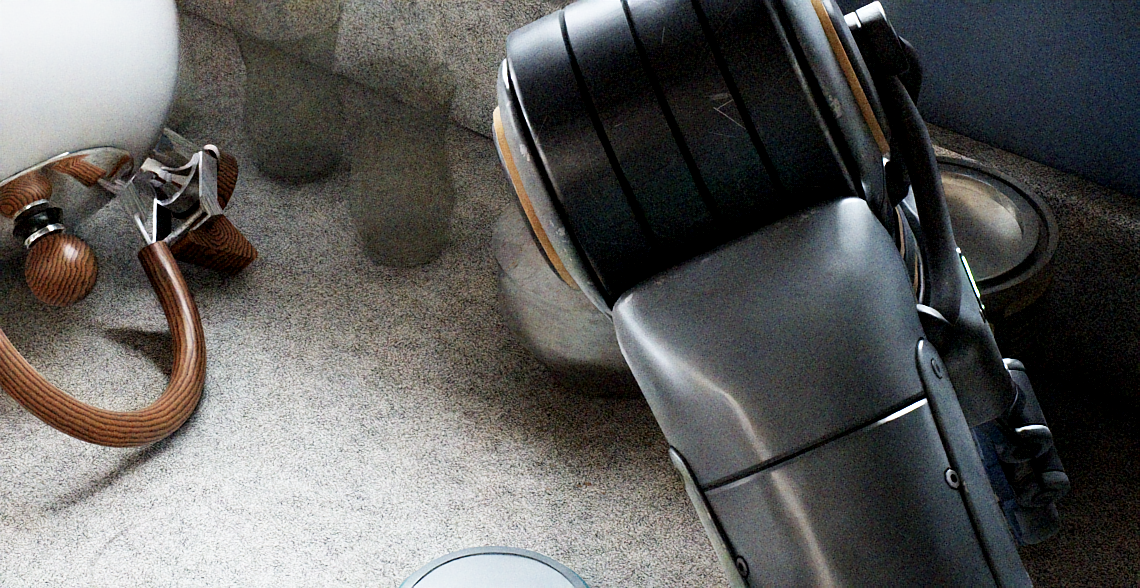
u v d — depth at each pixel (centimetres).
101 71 97.6
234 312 107.9
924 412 43.9
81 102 97.2
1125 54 93.9
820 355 43.9
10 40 95.0
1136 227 94.3
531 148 47.4
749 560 44.1
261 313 107.7
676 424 45.3
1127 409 98.4
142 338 106.6
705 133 45.9
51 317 108.4
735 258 45.9
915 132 47.9
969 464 43.9
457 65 118.7
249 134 121.3
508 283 99.5
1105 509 93.2
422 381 102.7
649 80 46.3
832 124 49.6
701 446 44.7
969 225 89.9
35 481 98.4
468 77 118.4
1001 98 99.0
